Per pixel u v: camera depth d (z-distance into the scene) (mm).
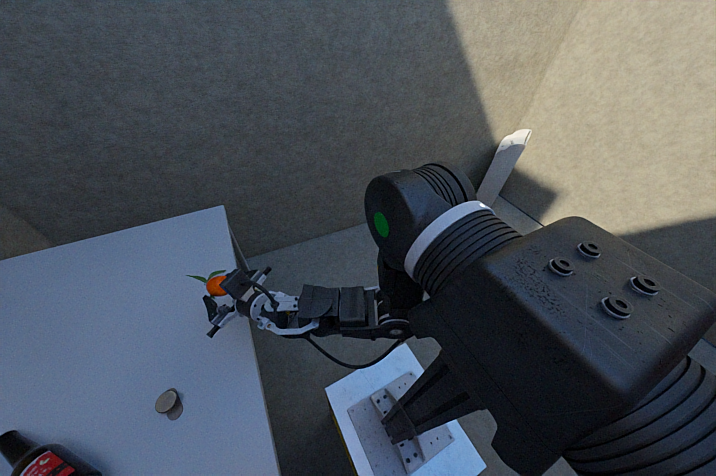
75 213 1099
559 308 132
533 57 1548
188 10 828
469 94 1540
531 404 153
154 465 436
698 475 110
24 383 520
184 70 925
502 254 158
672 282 144
